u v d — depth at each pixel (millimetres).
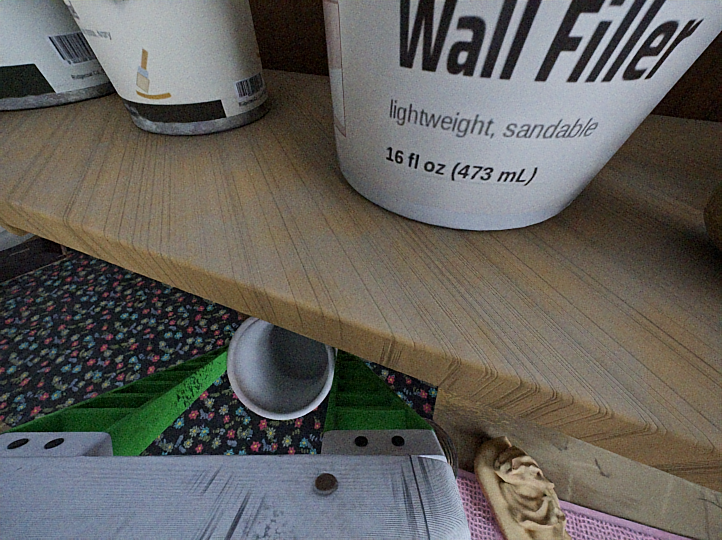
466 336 59
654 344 58
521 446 368
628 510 325
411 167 71
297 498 59
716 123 143
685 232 83
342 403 118
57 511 56
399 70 57
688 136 131
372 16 54
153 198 92
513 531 287
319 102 159
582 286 68
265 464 69
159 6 94
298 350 267
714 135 132
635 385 52
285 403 187
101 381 420
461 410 398
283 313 72
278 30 191
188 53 105
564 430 61
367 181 85
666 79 54
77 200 91
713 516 323
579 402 51
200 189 96
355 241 79
